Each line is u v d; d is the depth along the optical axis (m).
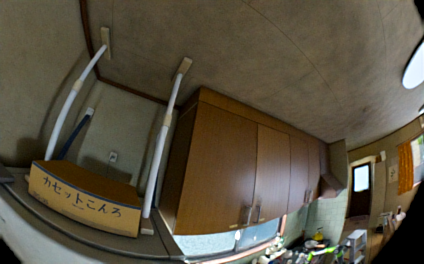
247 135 0.759
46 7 0.180
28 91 0.228
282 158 0.819
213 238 0.768
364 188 1.285
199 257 0.625
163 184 0.764
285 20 0.349
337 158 1.187
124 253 0.137
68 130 0.590
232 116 0.767
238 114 0.793
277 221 1.017
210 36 0.484
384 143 0.891
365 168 1.604
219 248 0.727
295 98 0.699
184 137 0.710
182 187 0.499
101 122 0.764
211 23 0.434
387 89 0.291
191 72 0.687
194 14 0.413
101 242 0.136
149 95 0.976
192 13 0.410
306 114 0.829
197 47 0.542
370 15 0.136
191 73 0.693
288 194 0.711
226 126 0.721
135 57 0.644
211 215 0.482
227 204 0.534
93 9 0.392
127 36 0.527
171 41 0.532
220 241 0.768
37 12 0.153
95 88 0.825
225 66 0.609
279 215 0.606
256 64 0.558
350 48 0.303
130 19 0.448
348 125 0.847
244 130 0.764
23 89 0.200
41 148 0.326
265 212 0.583
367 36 0.207
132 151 0.786
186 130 0.721
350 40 0.277
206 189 0.533
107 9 0.400
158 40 0.535
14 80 0.149
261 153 0.751
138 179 0.725
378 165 0.869
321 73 0.482
